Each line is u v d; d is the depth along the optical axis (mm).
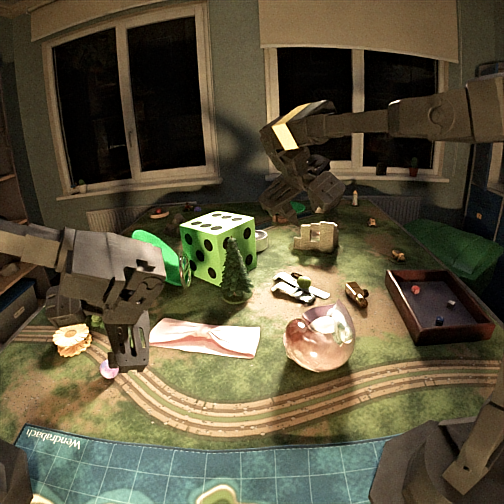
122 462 333
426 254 887
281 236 1076
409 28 1599
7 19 1512
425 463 245
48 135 2074
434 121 173
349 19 1610
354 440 366
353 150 2165
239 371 507
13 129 1916
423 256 875
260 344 570
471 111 146
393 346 533
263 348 559
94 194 2229
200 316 661
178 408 433
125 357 336
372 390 445
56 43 1766
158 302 718
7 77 1717
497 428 178
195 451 359
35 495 262
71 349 546
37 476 289
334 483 308
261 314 659
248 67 1885
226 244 742
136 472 323
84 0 1507
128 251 294
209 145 2178
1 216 1828
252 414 422
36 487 273
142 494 295
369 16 1588
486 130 142
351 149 2188
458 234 1231
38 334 592
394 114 210
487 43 1639
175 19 1764
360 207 1377
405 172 2240
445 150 2083
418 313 604
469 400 389
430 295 662
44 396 430
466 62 1742
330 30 1656
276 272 833
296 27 1658
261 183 2273
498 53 1625
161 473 326
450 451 250
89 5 1531
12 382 448
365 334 574
